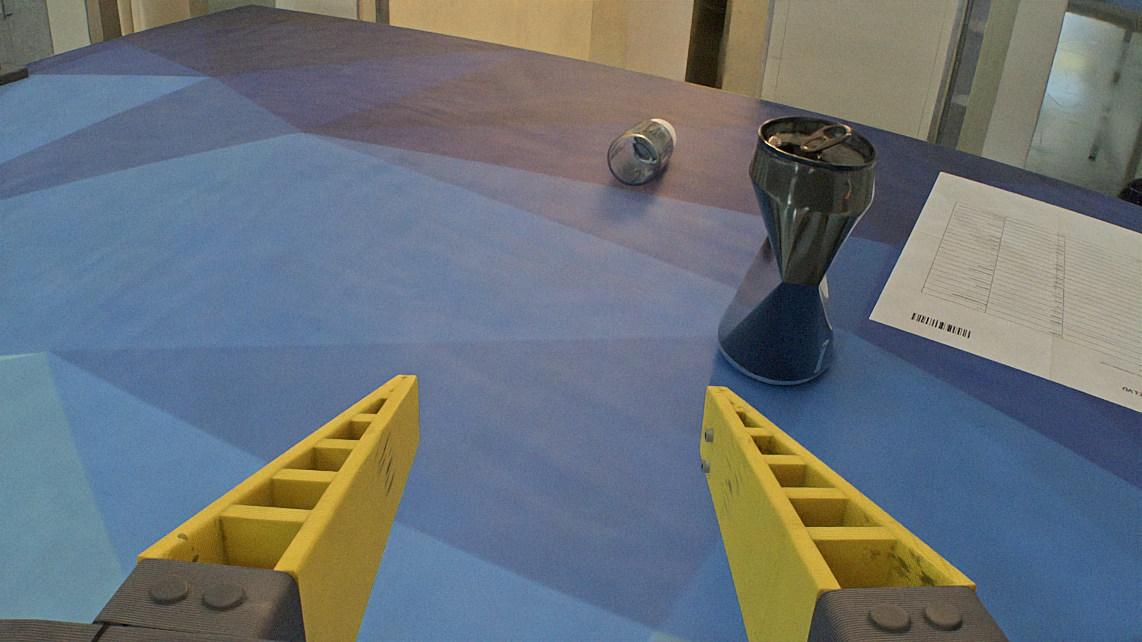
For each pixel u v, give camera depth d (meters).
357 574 0.114
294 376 0.375
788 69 0.862
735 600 0.281
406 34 0.965
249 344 0.395
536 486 0.325
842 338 0.433
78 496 0.297
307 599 0.090
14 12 2.747
